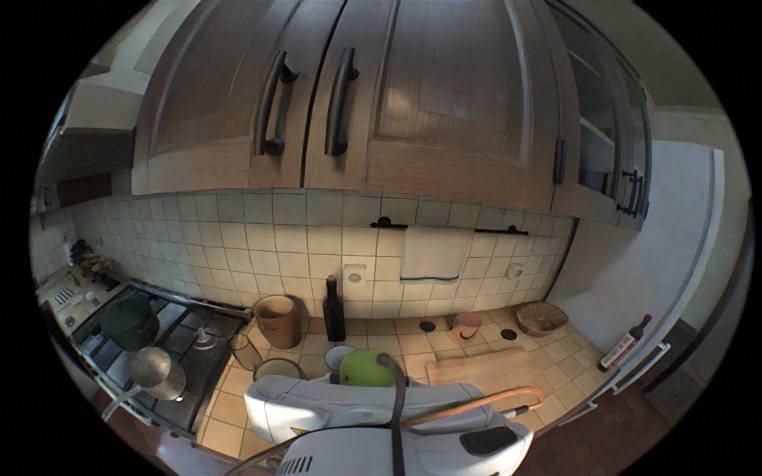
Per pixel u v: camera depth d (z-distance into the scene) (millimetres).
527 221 637
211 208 466
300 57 128
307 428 66
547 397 273
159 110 104
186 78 97
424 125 183
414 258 558
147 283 468
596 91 241
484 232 571
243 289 578
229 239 510
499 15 111
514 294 768
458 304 727
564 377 338
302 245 554
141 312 259
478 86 166
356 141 176
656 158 236
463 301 725
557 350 470
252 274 563
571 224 686
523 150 207
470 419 77
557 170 209
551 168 214
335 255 580
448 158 194
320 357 471
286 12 89
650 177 274
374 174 191
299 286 602
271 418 65
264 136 130
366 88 156
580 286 614
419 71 155
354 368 165
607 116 327
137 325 214
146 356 168
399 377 74
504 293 752
